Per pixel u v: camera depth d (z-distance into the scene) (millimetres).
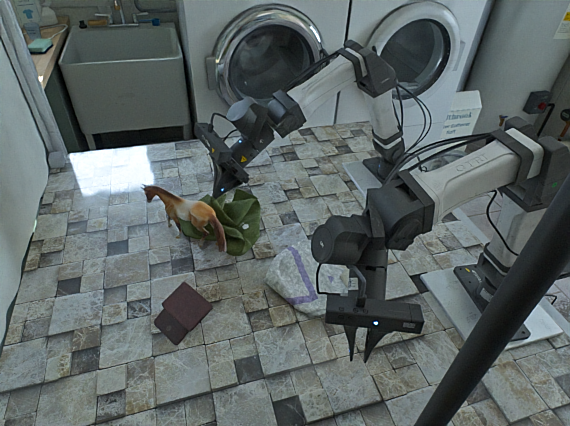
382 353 794
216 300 874
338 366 769
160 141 2738
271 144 1385
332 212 1120
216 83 1698
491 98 2775
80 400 701
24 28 1945
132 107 1938
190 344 791
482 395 739
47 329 803
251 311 856
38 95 1114
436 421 281
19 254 926
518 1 2425
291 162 1305
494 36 2624
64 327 808
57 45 1814
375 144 1158
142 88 1893
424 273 961
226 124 1873
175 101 1979
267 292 897
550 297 1965
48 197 1116
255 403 709
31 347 773
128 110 1941
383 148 1120
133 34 2162
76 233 1013
